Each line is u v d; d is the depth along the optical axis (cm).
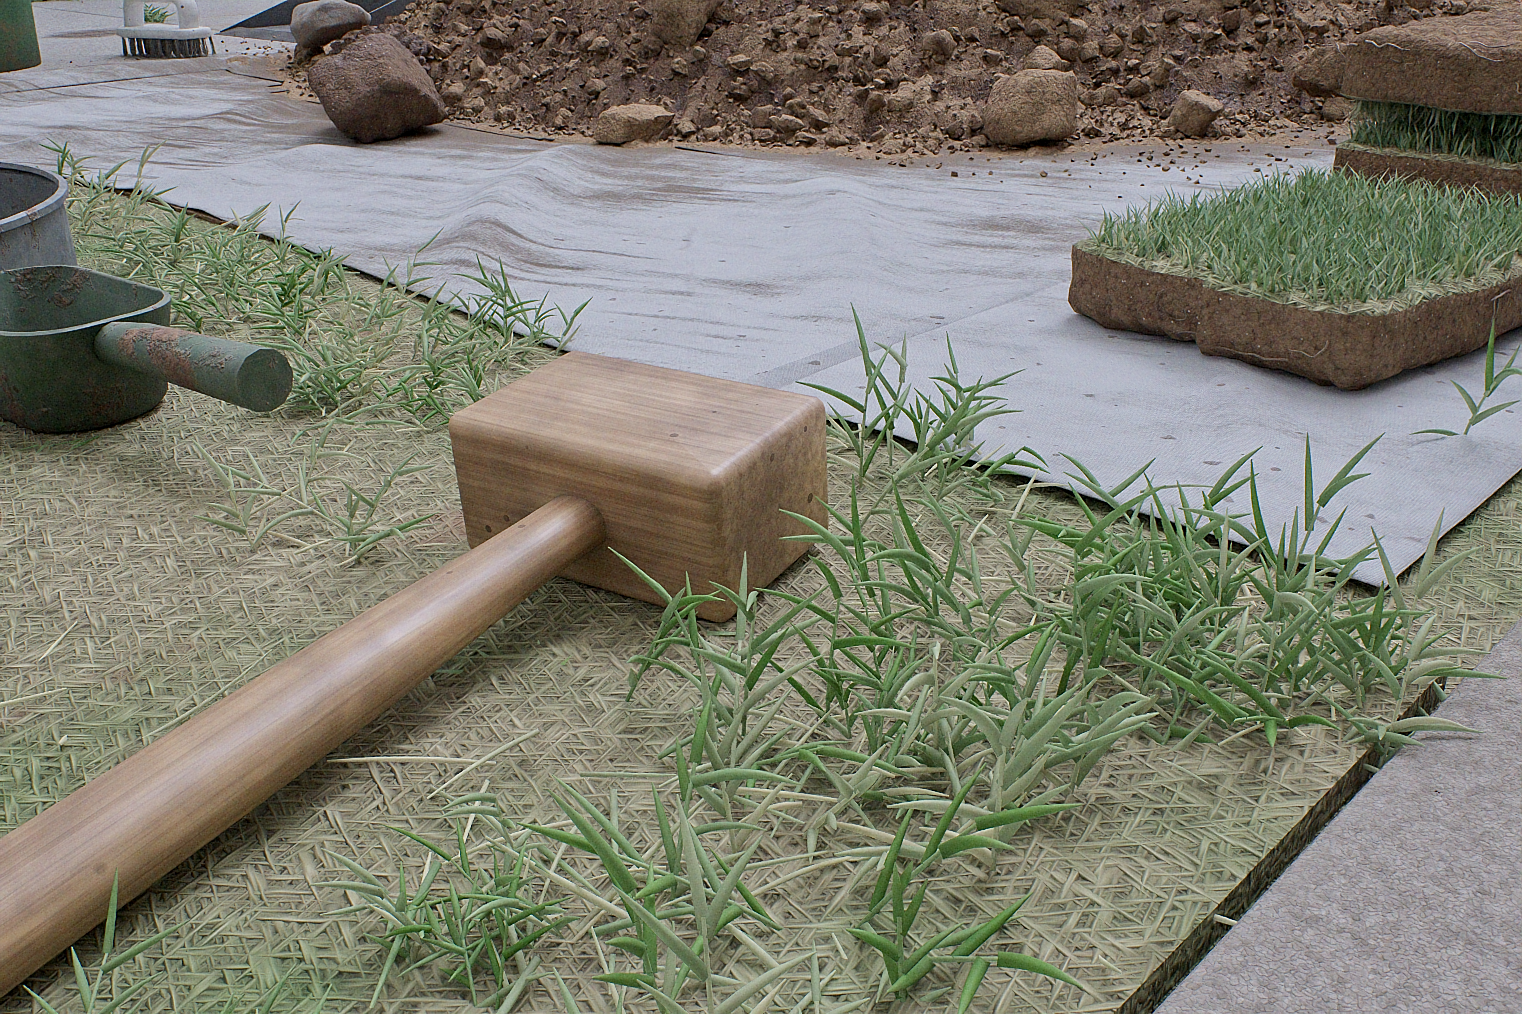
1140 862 33.7
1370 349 62.6
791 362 69.2
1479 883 32.0
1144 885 32.9
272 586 49.5
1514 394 64.2
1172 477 55.9
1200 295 68.4
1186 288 68.9
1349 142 96.9
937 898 33.2
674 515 45.1
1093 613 38.3
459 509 55.3
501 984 31.1
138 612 47.9
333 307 81.5
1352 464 44.2
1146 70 141.0
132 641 46.0
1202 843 34.2
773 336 73.4
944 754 37.1
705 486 43.9
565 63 143.2
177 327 78.3
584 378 51.4
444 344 72.1
